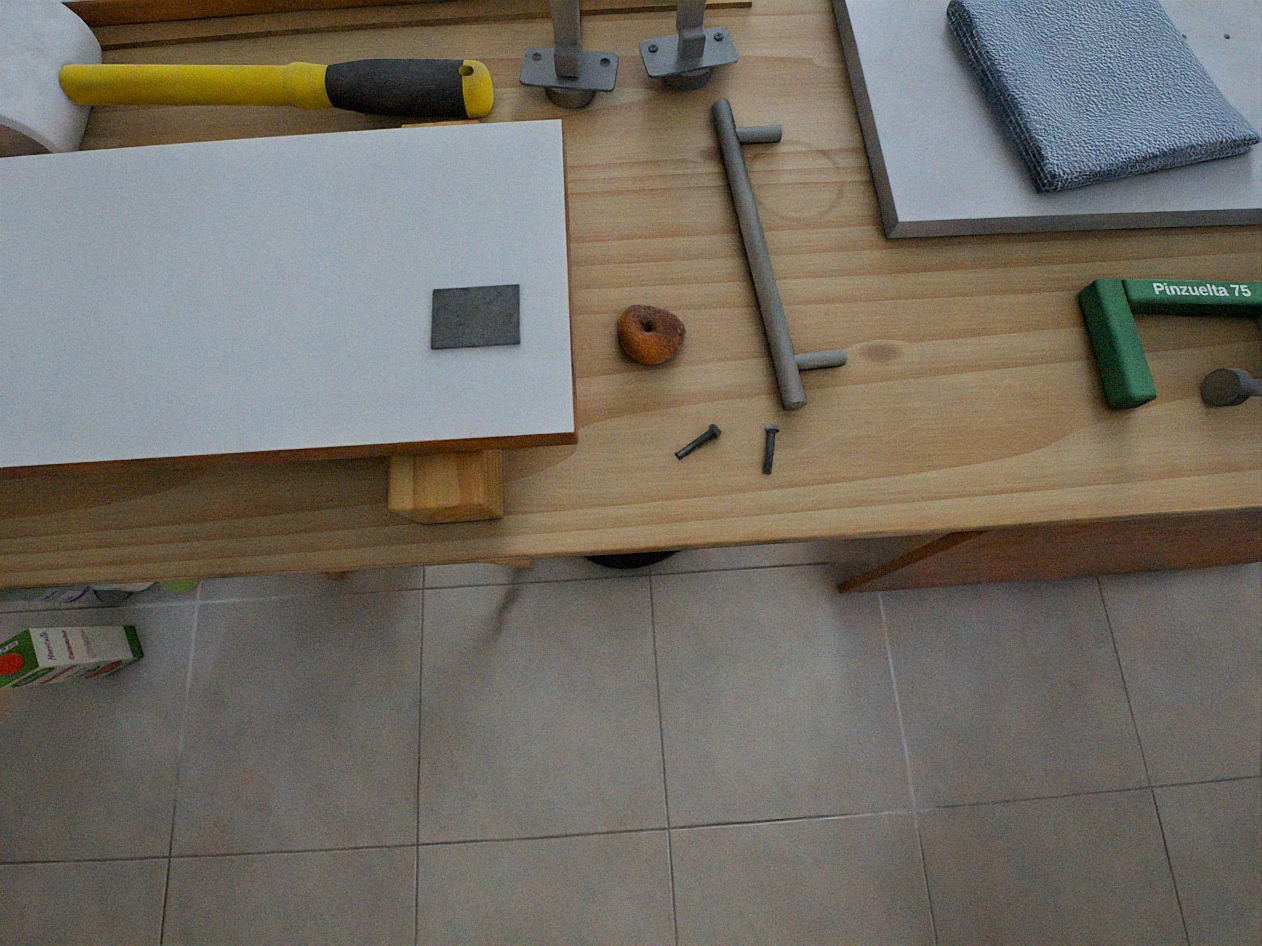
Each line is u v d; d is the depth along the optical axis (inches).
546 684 39.88
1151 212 12.43
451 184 10.39
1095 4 13.59
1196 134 12.31
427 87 12.91
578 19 12.50
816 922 36.02
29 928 35.80
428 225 10.16
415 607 41.28
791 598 41.42
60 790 38.00
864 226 13.00
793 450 11.58
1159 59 13.12
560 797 37.99
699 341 12.23
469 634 40.78
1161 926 35.80
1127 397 11.21
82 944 35.59
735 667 40.17
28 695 39.62
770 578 41.81
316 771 38.39
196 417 9.20
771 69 14.25
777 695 39.67
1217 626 40.80
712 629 40.86
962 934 35.79
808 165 13.45
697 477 11.43
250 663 40.24
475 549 11.06
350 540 11.10
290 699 39.61
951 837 37.28
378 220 10.19
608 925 36.01
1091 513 11.23
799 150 13.57
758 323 12.34
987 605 41.26
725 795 38.01
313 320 9.66
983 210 12.38
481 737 38.97
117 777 38.24
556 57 13.01
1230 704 39.37
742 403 11.85
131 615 41.11
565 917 36.13
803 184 13.31
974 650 40.43
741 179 12.79
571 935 35.86
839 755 38.64
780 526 11.17
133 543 11.09
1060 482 11.40
